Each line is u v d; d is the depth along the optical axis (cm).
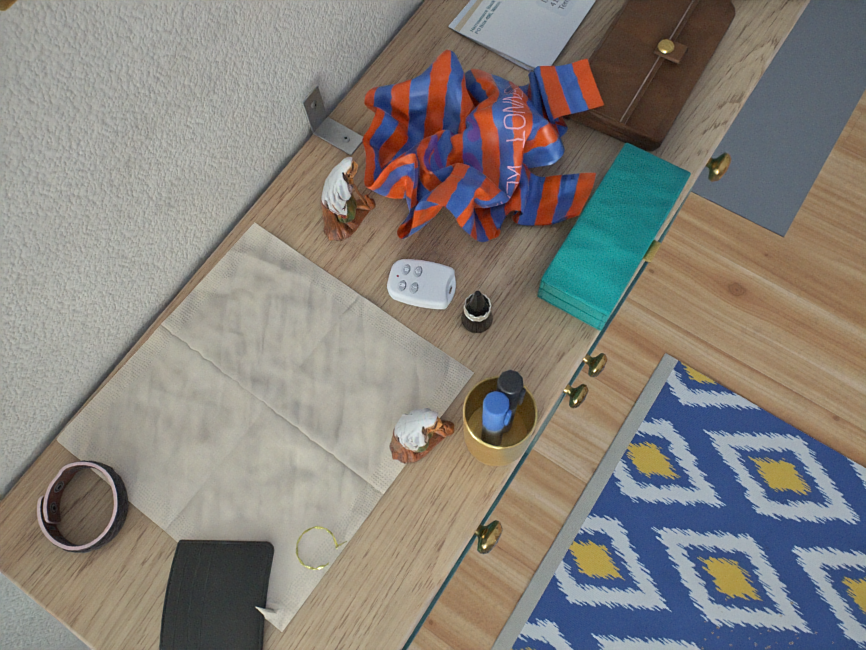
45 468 62.0
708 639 127.4
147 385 64.2
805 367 144.3
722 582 130.5
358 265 67.6
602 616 129.3
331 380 63.6
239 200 69.9
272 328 65.6
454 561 58.2
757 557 131.8
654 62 70.2
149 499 60.6
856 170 159.3
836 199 157.0
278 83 65.3
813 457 137.6
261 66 62.0
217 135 61.8
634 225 63.3
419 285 65.1
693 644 127.2
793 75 168.0
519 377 48.5
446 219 69.0
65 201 51.2
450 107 69.8
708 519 134.4
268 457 61.5
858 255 152.3
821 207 156.5
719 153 161.6
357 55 74.5
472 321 63.2
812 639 126.8
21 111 44.4
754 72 73.5
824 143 161.4
